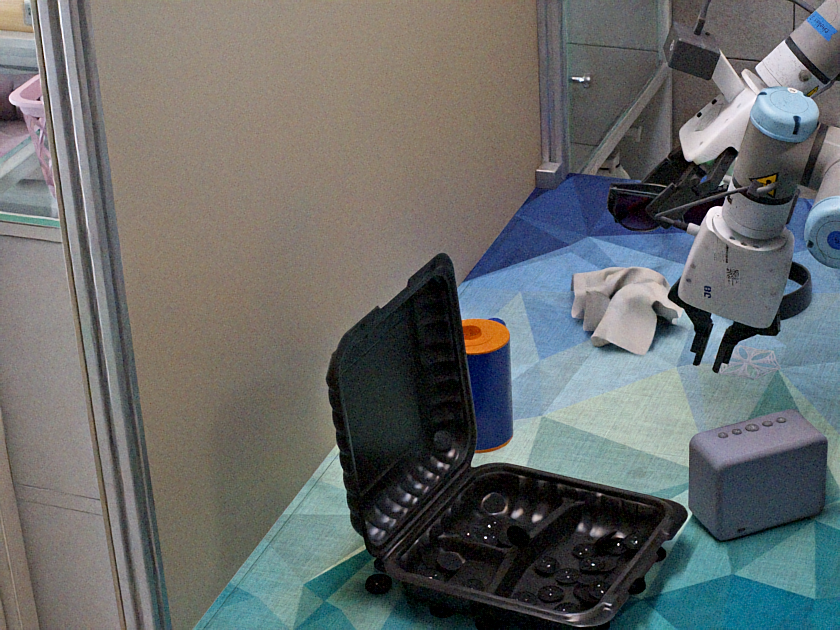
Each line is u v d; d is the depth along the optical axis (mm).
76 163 1625
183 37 1797
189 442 1906
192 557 1941
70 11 1555
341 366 1882
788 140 1927
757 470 2013
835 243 1829
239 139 1928
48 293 2450
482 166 2588
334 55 2112
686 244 2630
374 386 1996
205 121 1858
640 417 2262
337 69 2124
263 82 1962
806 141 1932
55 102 1597
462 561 2031
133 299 1771
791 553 2018
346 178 2182
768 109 1924
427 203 2420
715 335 2416
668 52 2108
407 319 2038
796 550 2022
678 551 2033
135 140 1739
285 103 2015
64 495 2586
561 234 2673
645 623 1932
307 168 2084
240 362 1990
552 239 2662
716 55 2082
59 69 1586
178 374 1869
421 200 2400
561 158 2802
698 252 2043
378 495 2016
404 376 2045
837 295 2487
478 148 2566
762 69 2109
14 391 2541
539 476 2091
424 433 2086
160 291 1816
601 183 2806
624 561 2020
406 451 2059
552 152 2811
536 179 2797
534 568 2010
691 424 2243
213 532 1978
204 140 1861
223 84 1883
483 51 2540
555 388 2327
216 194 1897
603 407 2285
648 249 2622
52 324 2469
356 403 1969
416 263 2410
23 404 2545
